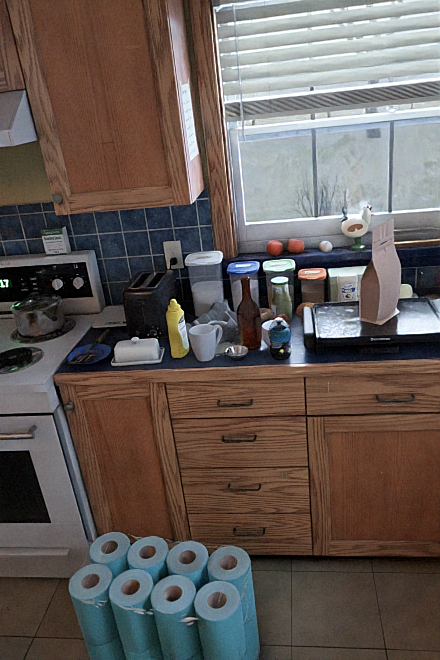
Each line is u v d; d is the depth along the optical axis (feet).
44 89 5.492
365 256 6.769
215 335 5.683
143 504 6.533
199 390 5.726
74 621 6.465
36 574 6.900
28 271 7.192
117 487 6.464
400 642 5.815
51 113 5.594
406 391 5.463
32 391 5.681
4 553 6.653
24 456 6.055
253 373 5.511
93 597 5.169
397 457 5.849
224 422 5.864
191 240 7.053
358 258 6.789
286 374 5.475
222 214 6.827
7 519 6.503
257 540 6.537
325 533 6.374
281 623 6.162
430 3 5.641
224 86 6.198
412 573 6.590
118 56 5.314
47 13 5.222
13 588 7.006
